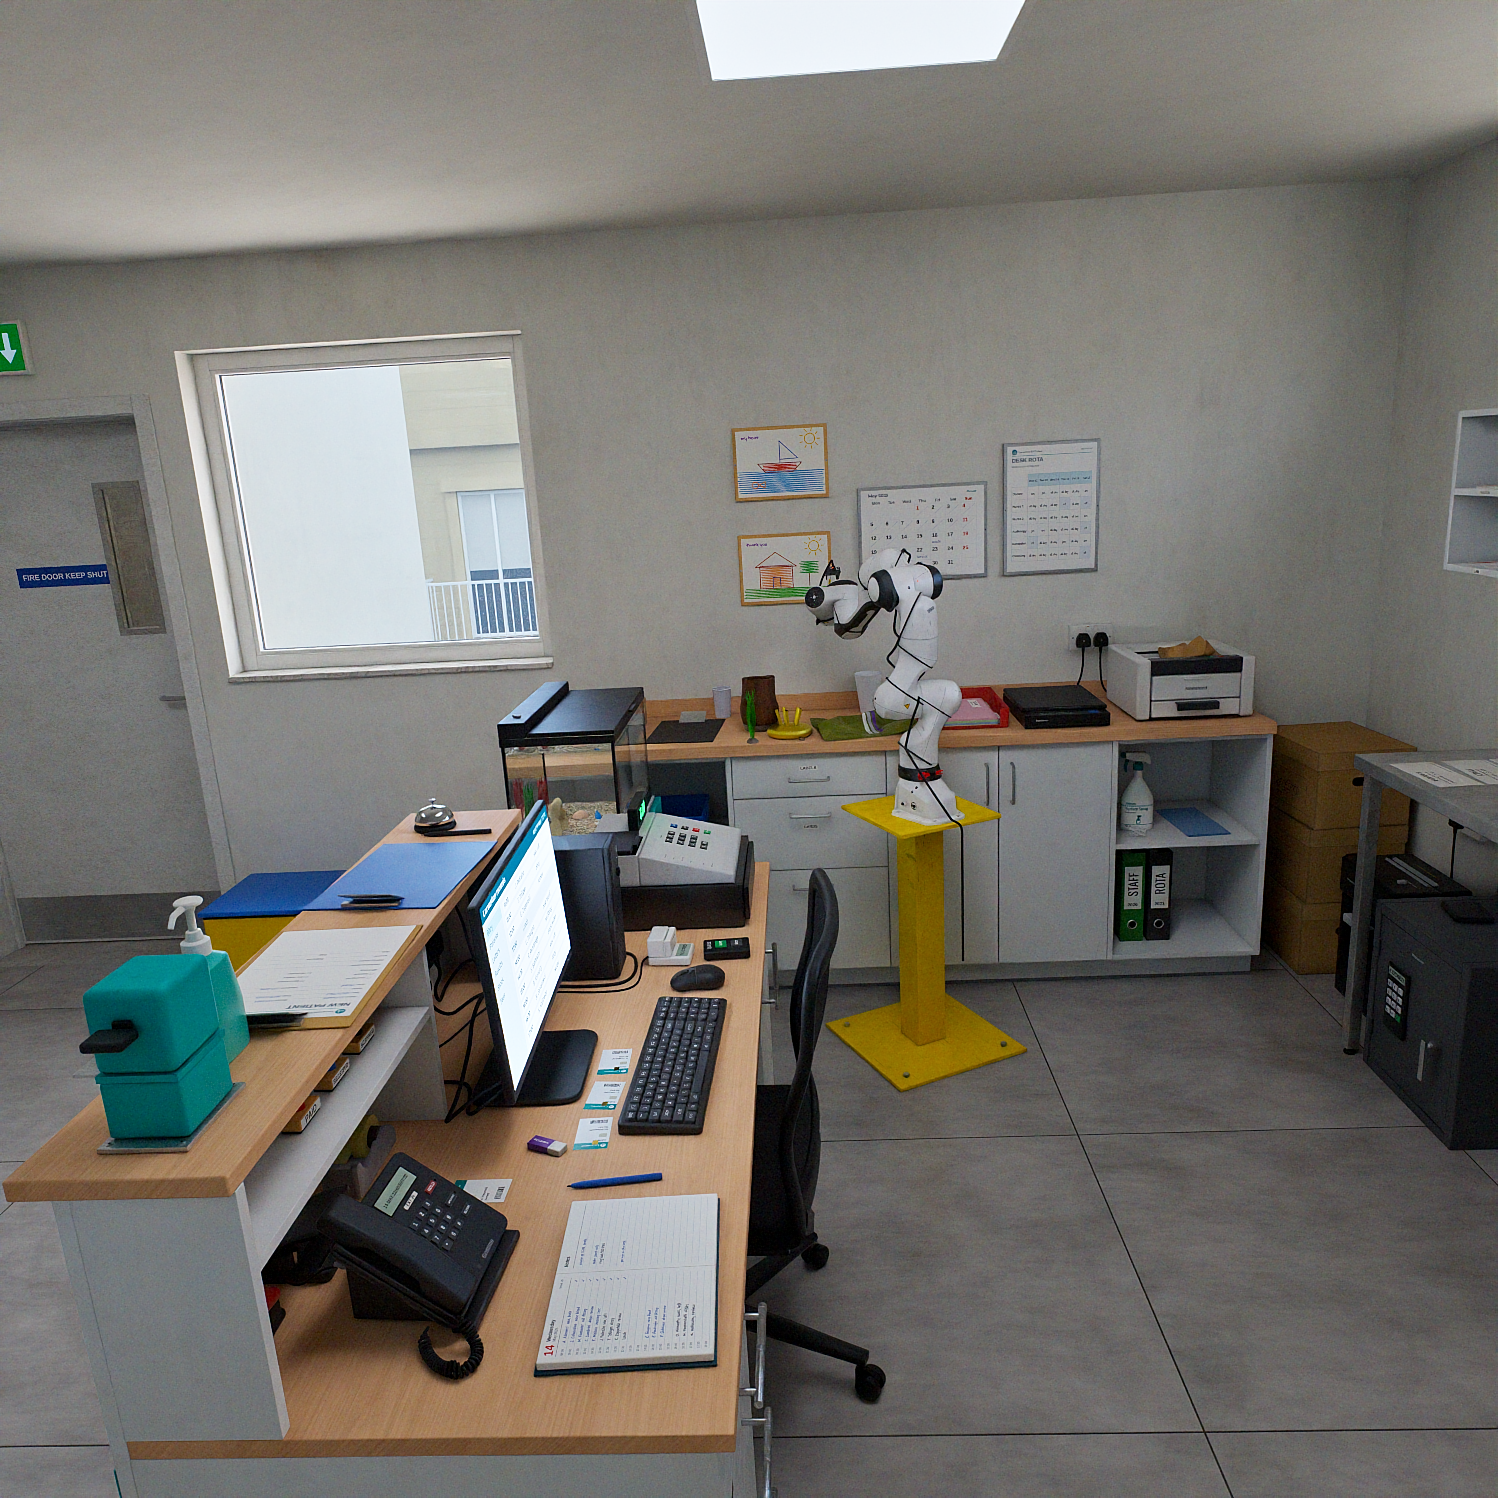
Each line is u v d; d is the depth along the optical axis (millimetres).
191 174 2758
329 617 4938
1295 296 3608
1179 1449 1992
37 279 3740
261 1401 1209
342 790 4151
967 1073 3247
